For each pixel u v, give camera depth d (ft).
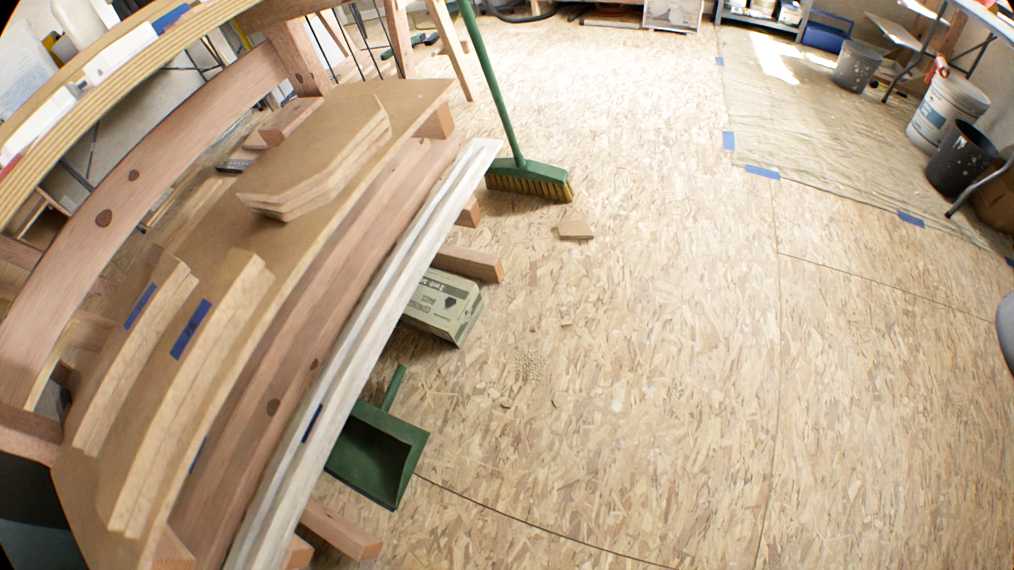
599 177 3.736
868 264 2.696
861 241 2.845
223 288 1.007
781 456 2.041
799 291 2.688
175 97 6.043
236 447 1.528
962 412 1.753
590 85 4.894
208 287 1.024
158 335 1.089
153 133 1.254
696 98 4.456
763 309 2.662
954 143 2.533
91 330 1.327
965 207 2.821
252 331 1.046
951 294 2.318
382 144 1.497
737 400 2.320
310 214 1.323
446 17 3.731
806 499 1.841
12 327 0.744
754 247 2.999
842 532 1.646
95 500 0.626
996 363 1.822
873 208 3.043
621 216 3.397
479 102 4.984
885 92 4.404
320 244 1.254
